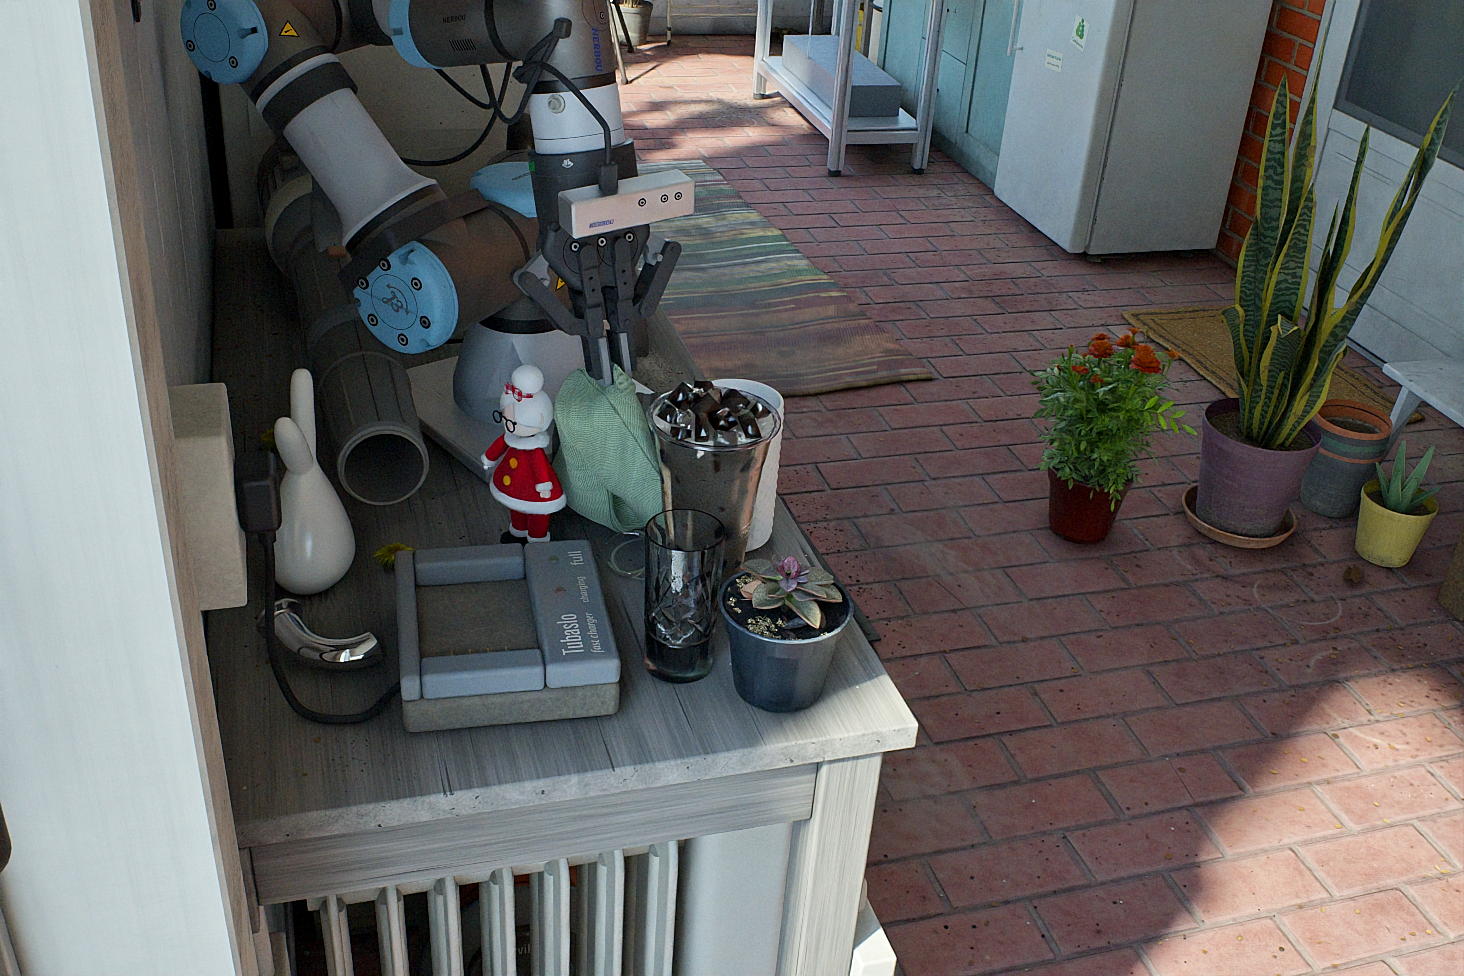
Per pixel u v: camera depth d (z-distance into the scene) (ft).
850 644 3.438
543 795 2.992
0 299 1.695
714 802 3.202
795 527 3.875
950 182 14.804
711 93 17.137
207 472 2.628
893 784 6.922
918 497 9.273
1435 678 7.914
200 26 3.582
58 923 2.187
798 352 10.996
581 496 3.656
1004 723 7.365
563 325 3.394
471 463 3.990
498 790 2.950
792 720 3.184
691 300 11.724
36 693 1.975
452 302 3.625
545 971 4.013
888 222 13.650
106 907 2.197
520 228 3.871
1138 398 8.175
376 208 3.618
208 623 3.351
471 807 2.953
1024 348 11.369
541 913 4.093
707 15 18.931
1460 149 10.494
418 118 5.598
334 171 3.654
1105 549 8.872
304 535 3.371
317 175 3.692
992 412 10.373
